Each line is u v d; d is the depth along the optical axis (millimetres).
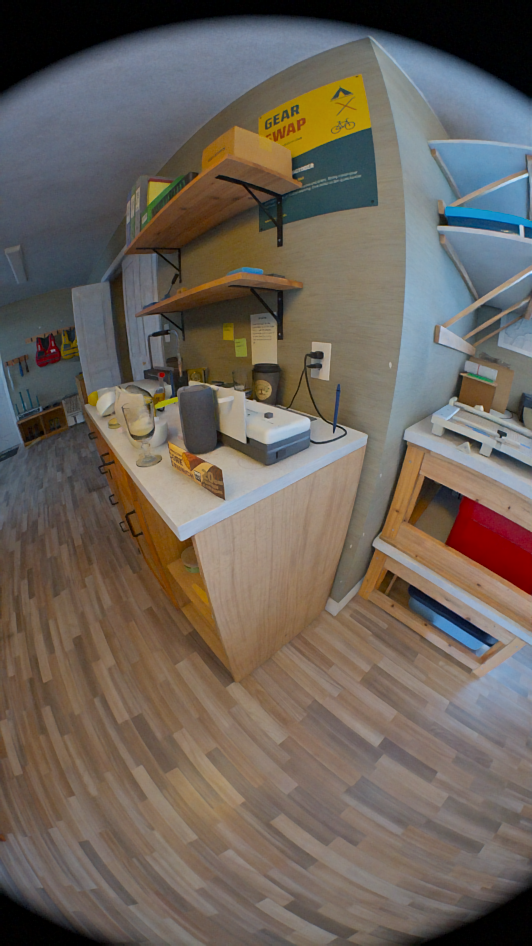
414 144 209
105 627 1089
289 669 972
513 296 719
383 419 668
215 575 514
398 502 918
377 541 1026
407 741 637
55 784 393
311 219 504
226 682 923
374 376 634
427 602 1046
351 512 865
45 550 1487
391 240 404
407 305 490
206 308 1036
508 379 1051
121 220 1316
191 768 606
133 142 422
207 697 863
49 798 325
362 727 728
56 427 3552
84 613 1137
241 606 641
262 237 650
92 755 565
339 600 1133
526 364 1078
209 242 824
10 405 2984
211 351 1141
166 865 231
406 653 972
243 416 526
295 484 564
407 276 441
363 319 578
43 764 447
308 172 399
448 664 879
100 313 2265
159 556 910
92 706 747
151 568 1250
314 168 379
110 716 730
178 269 1041
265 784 566
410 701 780
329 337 681
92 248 1712
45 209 703
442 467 735
